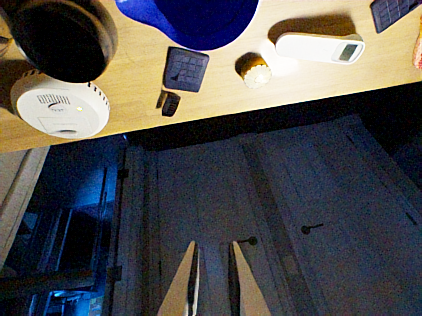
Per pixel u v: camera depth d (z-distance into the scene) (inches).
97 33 8.74
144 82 14.46
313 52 13.36
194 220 64.58
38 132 16.36
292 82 16.61
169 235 62.25
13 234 23.27
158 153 80.72
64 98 12.68
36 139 16.88
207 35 9.19
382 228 59.14
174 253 59.20
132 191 66.51
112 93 14.72
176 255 58.88
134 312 48.22
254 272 55.00
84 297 149.36
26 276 57.72
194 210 66.52
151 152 80.51
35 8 7.66
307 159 74.58
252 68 13.97
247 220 63.19
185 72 14.09
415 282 51.62
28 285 58.45
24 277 57.48
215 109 17.56
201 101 16.64
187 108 16.97
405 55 16.39
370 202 63.61
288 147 77.94
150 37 12.21
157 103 16.07
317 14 12.76
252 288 2.97
